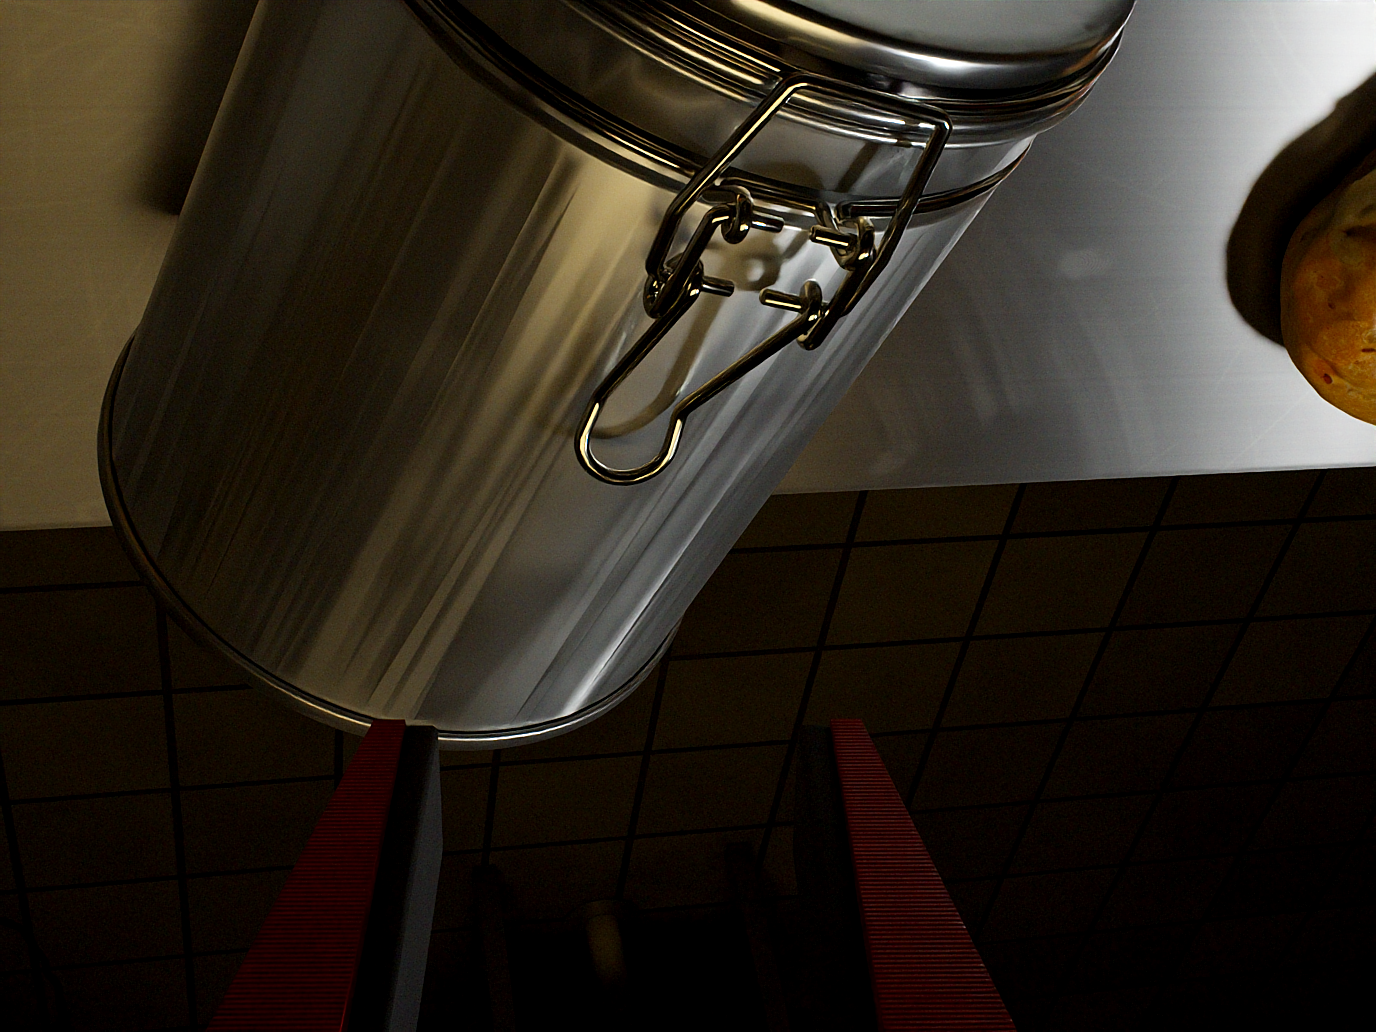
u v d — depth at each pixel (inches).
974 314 15.96
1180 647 82.53
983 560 75.77
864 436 16.74
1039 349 16.40
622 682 12.61
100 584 67.25
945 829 89.19
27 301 14.02
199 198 10.88
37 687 70.37
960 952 4.01
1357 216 15.24
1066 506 74.41
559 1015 93.11
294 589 11.10
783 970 95.08
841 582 75.03
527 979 91.42
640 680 12.77
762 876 89.00
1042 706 83.66
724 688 78.37
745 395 10.06
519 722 12.05
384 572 10.81
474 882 83.68
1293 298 15.71
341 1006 3.81
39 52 12.63
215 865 80.19
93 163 13.31
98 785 75.02
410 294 9.61
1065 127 14.75
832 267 9.45
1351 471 76.29
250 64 10.23
